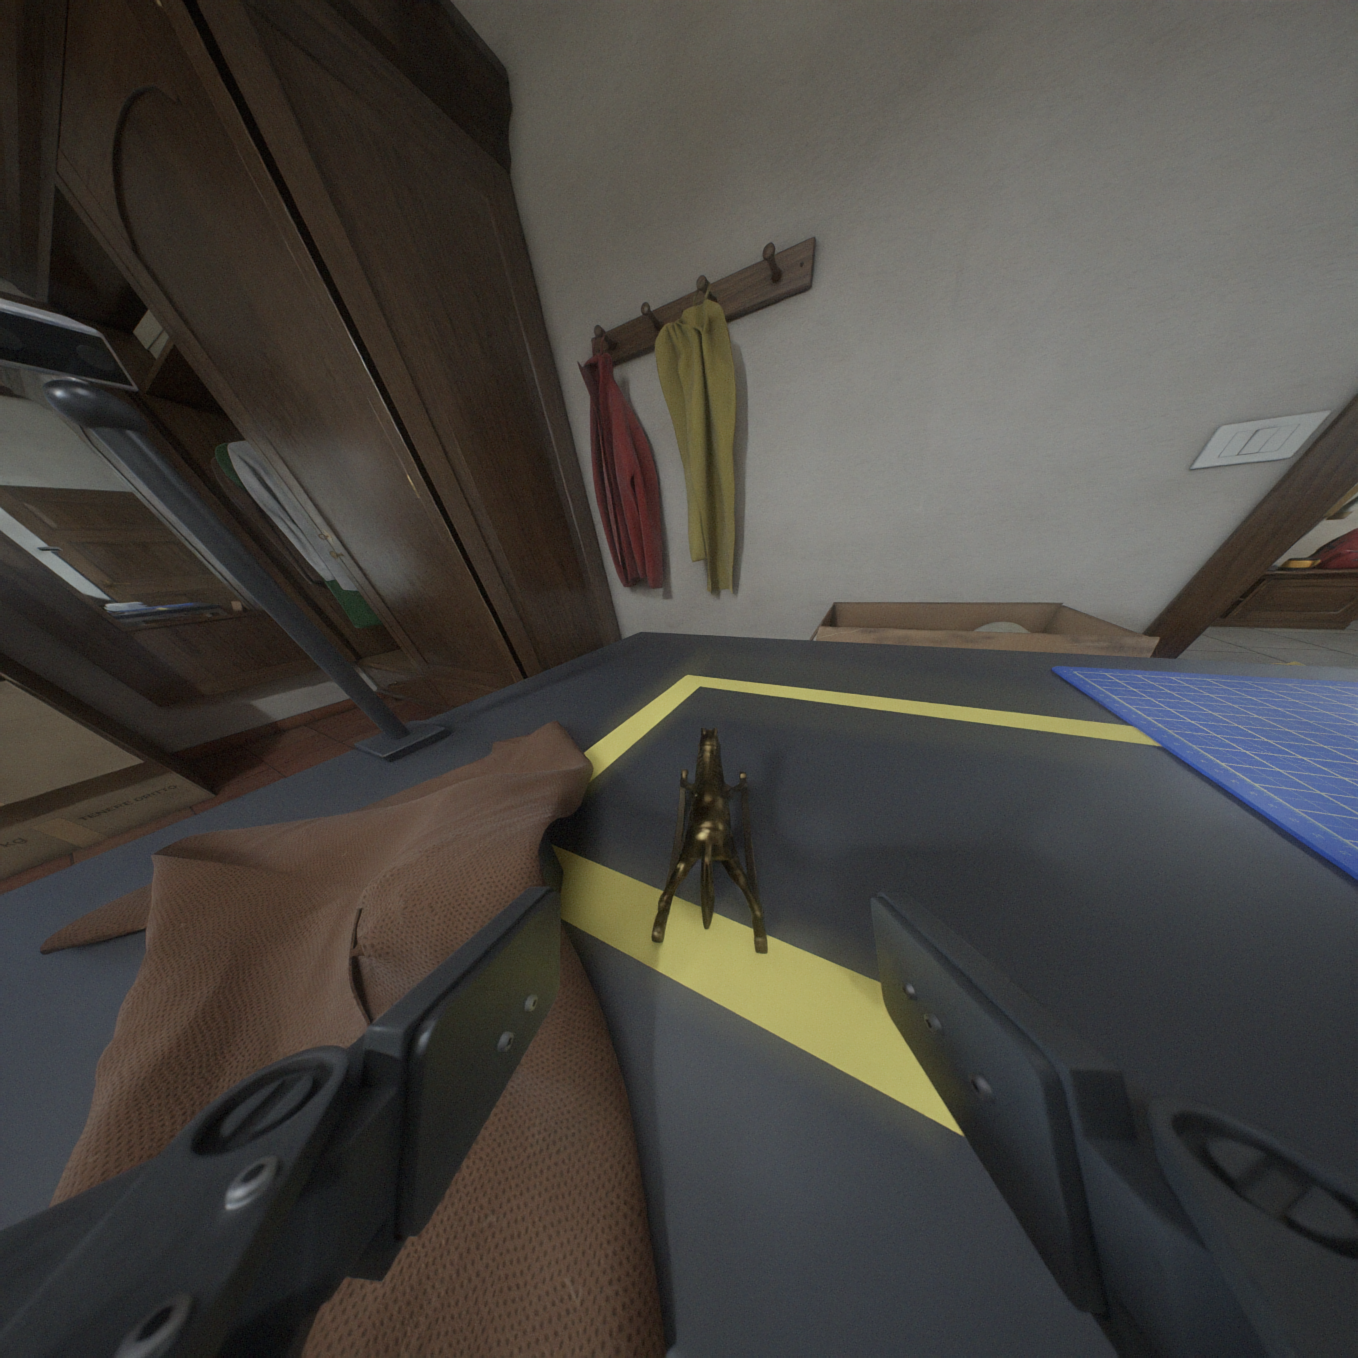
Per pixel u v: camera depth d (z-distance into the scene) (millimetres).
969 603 836
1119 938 140
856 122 577
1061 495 736
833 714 334
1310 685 318
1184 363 582
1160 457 651
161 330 1075
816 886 170
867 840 194
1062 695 339
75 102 600
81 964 159
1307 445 580
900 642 653
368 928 116
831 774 250
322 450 905
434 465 813
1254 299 525
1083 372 631
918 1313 76
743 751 286
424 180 683
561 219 811
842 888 169
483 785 206
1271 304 522
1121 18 453
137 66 521
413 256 696
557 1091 101
